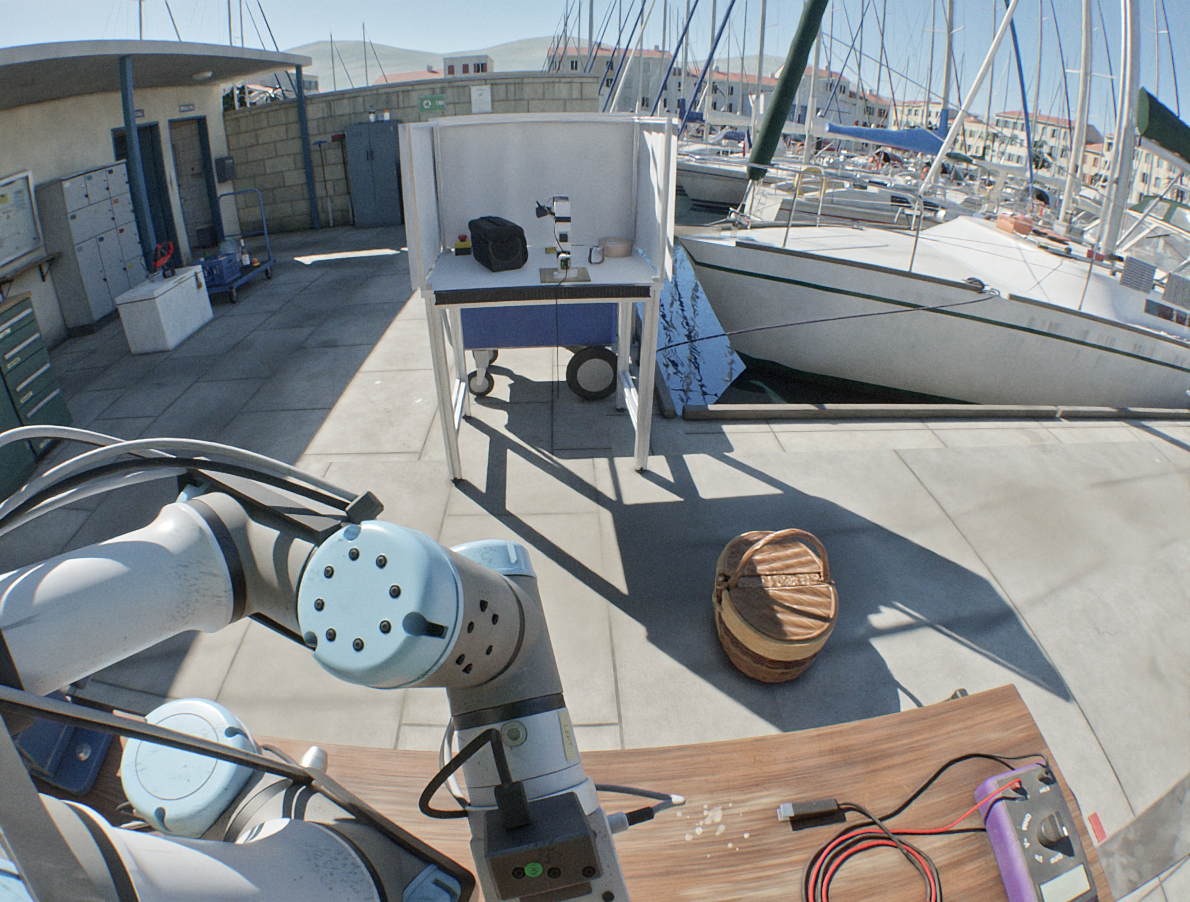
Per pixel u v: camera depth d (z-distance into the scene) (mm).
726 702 1437
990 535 1976
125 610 165
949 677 1436
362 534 193
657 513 2141
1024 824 319
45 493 162
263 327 3969
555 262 2127
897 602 1715
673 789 429
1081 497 2162
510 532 2043
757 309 4402
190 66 4344
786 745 459
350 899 173
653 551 1963
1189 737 987
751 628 1385
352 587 186
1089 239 5274
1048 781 346
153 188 5506
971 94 6683
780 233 4722
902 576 1817
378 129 6612
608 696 1463
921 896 315
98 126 4035
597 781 436
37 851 58
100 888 73
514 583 289
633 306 3395
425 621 190
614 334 2764
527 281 1901
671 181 1742
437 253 2265
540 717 258
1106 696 1249
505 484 2292
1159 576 1648
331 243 6589
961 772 408
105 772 371
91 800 340
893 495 2222
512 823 190
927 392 4322
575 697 1460
